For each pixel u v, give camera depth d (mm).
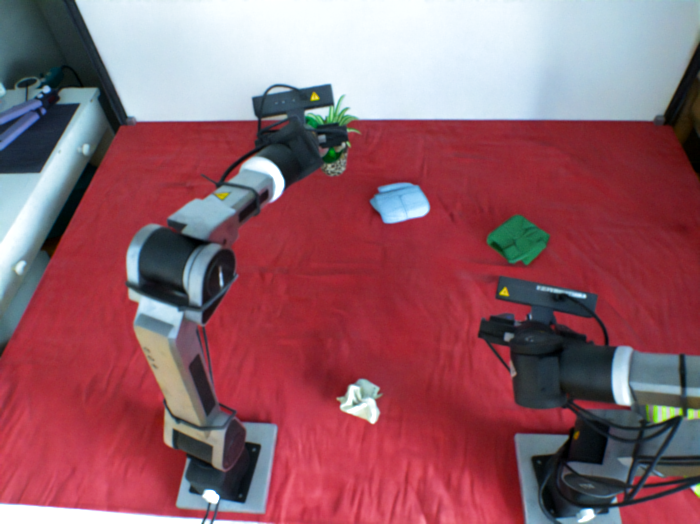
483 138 1260
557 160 1200
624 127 1261
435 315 961
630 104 1240
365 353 920
